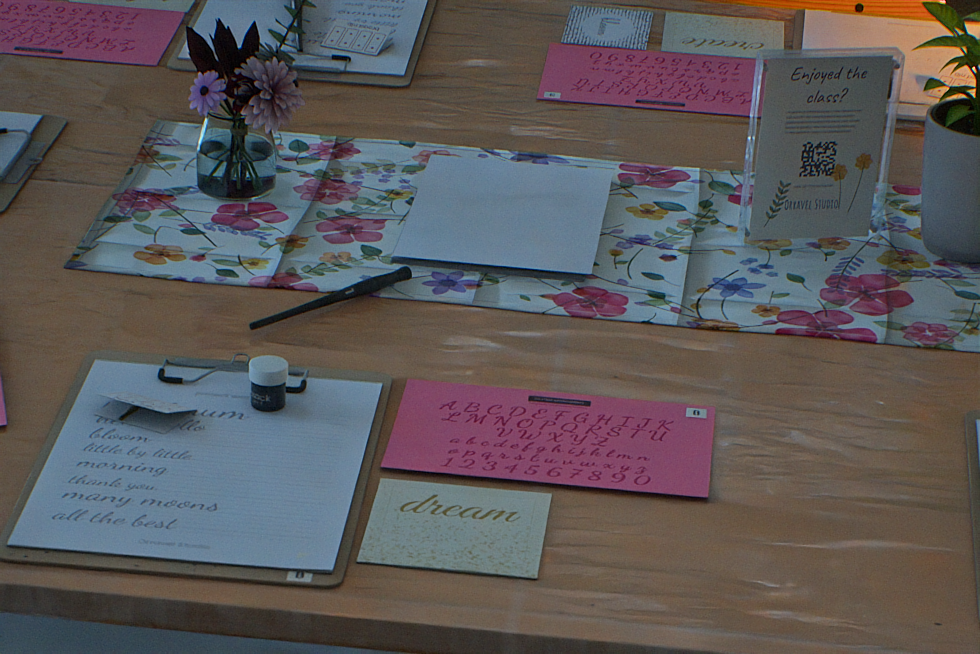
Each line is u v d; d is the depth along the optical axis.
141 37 2.882
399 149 2.650
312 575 1.946
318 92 2.775
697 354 2.296
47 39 2.862
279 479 2.060
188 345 2.262
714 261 2.460
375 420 2.156
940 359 2.311
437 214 2.504
